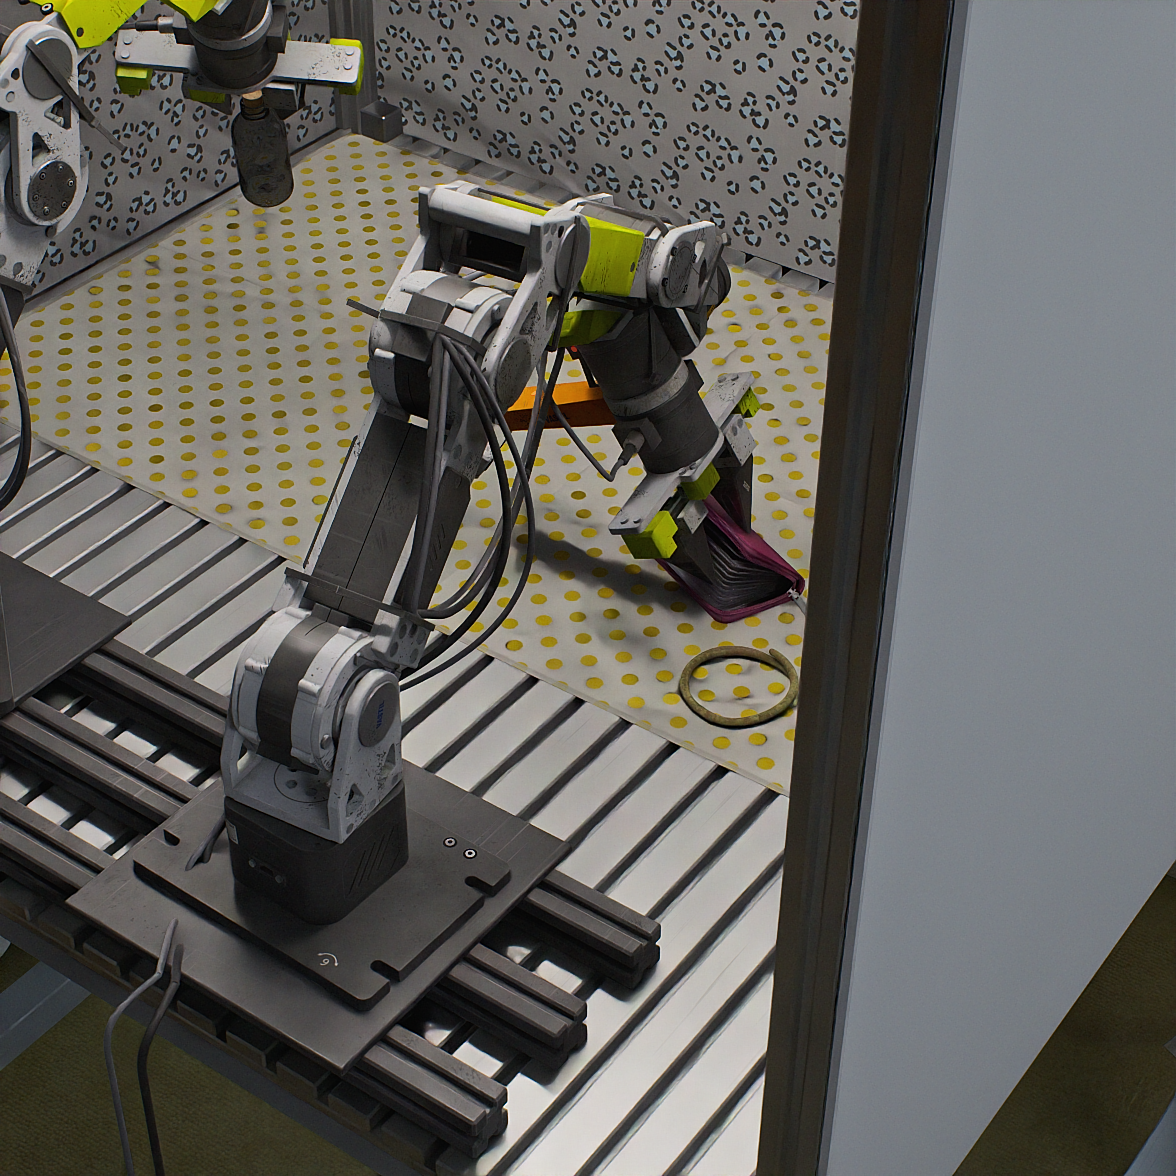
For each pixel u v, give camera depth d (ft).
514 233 3.850
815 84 5.794
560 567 5.062
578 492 5.295
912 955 3.036
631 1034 4.029
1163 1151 6.533
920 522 2.423
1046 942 3.679
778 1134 3.119
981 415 2.458
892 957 2.959
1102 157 2.474
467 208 3.883
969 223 2.219
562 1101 3.882
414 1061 3.820
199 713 4.504
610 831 4.388
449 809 4.262
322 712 3.736
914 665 2.586
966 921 3.206
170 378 5.674
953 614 2.636
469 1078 3.770
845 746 2.630
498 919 4.045
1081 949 3.927
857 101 2.153
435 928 3.976
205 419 5.526
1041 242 2.412
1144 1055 7.747
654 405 4.600
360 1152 3.973
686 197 6.250
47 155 4.270
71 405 5.570
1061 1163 7.378
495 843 4.190
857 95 2.149
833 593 2.516
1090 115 2.392
